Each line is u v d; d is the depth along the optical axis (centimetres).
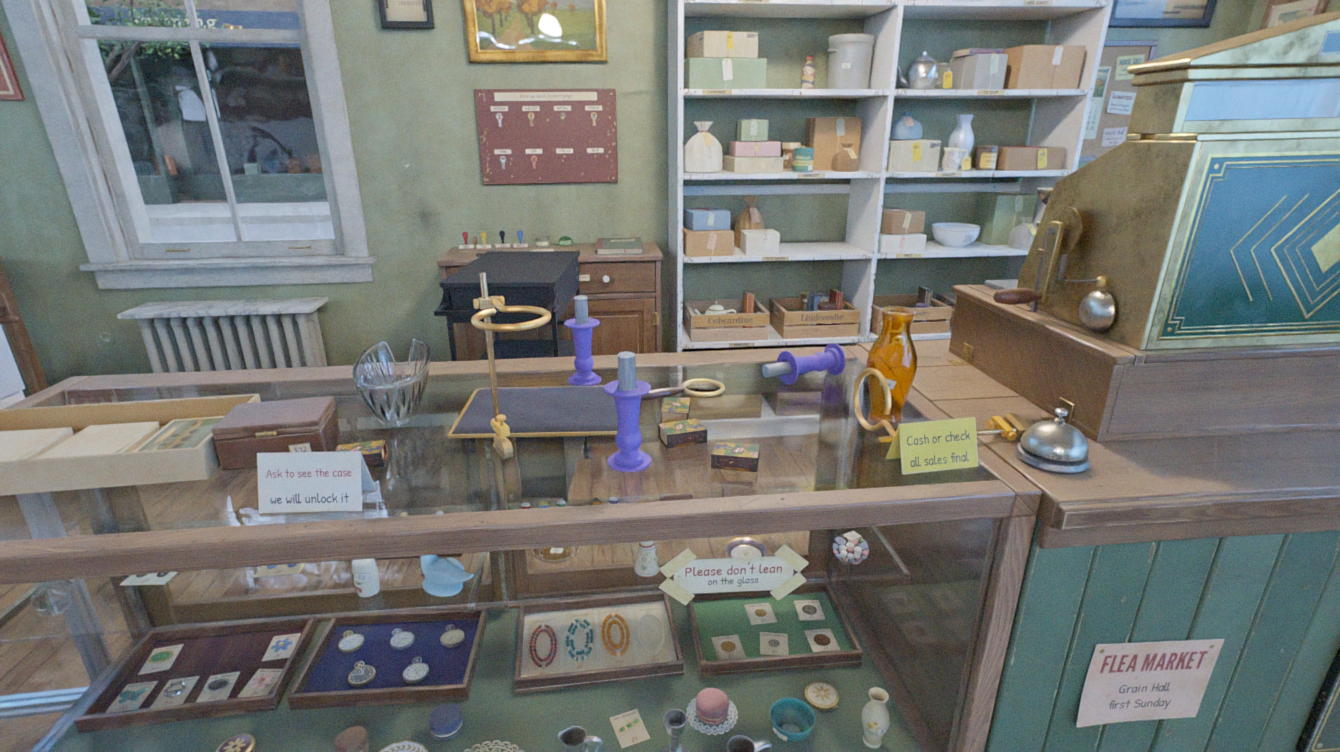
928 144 272.2
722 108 288.2
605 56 274.0
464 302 212.2
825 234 312.7
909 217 284.0
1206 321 90.7
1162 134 86.4
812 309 309.2
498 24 267.1
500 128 280.2
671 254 295.5
